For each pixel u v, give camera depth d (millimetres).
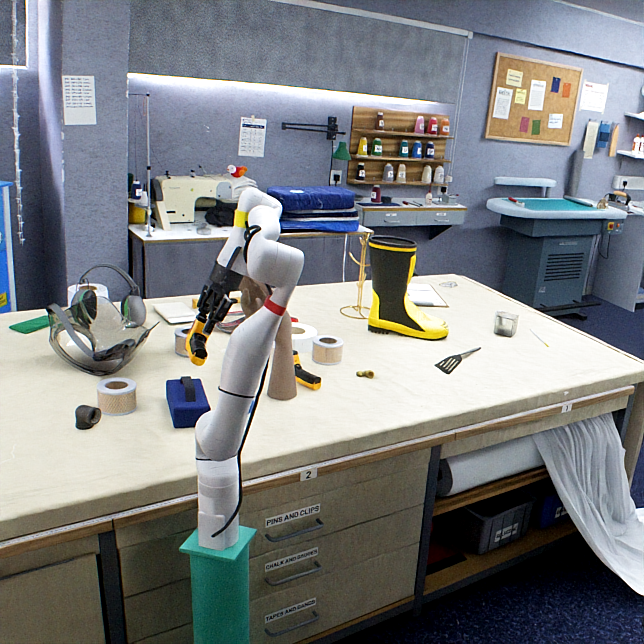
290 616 2332
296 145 4654
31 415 1964
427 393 2572
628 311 6983
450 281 3772
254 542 2131
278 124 4518
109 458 1862
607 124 6556
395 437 2330
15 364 2198
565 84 6019
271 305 1689
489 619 2875
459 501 2765
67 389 2129
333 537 2340
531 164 6114
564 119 6159
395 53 4830
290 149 4636
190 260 3869
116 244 3724
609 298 7138
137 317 2556
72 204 3501
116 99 3464
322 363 2620
